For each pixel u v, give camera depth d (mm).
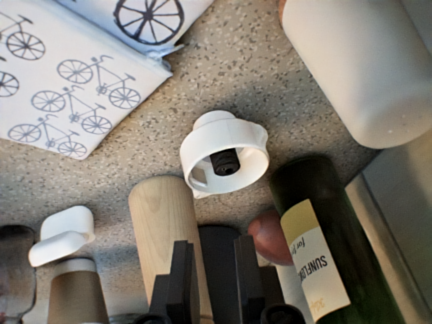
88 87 253
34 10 208
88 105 264
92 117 273
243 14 255
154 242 343
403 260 390
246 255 152
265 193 440
